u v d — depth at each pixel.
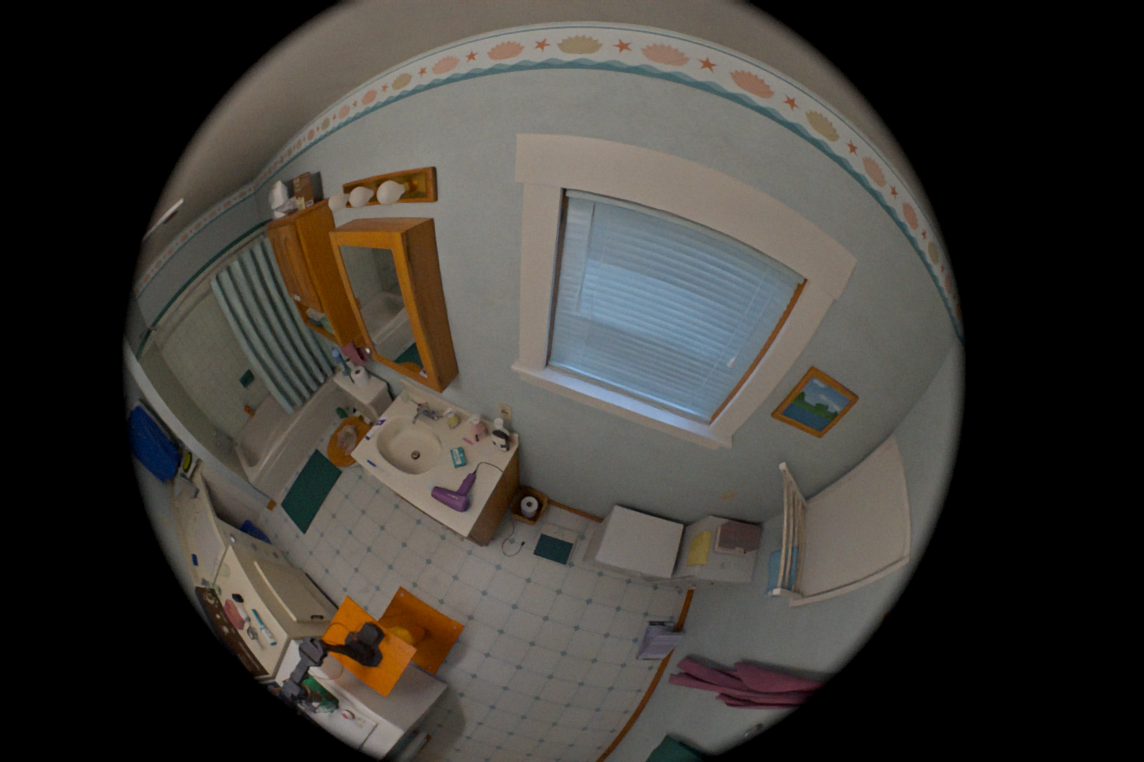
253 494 1.175
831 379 0.447
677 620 1.219
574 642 1.166
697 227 0.455
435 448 1.466
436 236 0.727
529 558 1.619
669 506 1.281
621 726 0.530
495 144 0.476
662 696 0.632
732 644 0.608
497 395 1.172
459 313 0.920
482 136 0.467
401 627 0.945
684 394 0.782
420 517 1.734
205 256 0.680
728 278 0.501
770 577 0.549
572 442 1.187
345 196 0.627
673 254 0.532
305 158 0.610
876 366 0.333
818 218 0.277
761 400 0.616
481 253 0.715
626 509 1.357
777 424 0.653
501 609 1.329
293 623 0.447
